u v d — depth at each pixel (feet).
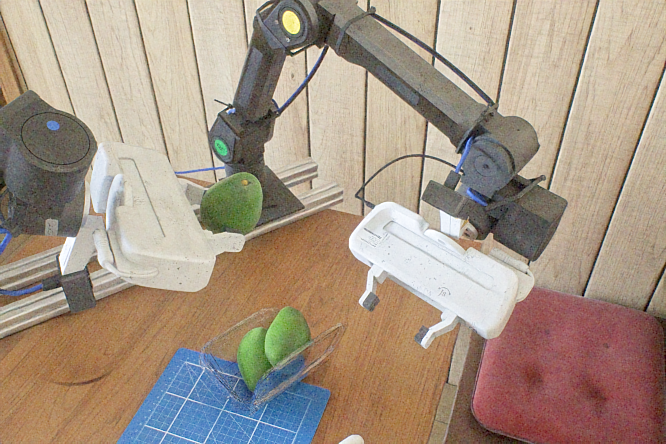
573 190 3.937
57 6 4.447
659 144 3.565
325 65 3.995
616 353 3.862
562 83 3.541
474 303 2.216
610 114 3.555
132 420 2.578
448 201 2.110
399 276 2.342
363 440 2.280
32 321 2.952
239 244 1.970
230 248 1.964
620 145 3.648
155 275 1.687
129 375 2.756
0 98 9.163
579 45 3.380
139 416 2.592
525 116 3.741
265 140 3.255
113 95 4.796
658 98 3.409
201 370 2.760
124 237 1.677
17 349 2.869
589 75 3.460
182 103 4.605
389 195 4.472
